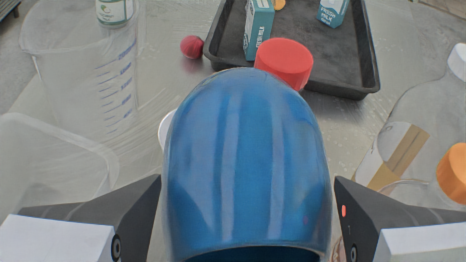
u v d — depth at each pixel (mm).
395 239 97
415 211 115
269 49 234
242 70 190
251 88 174
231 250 203
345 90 621
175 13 748
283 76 223
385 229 101
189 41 635
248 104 167
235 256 201
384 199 129
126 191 137
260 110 165
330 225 161
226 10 734
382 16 850
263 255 200
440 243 93
